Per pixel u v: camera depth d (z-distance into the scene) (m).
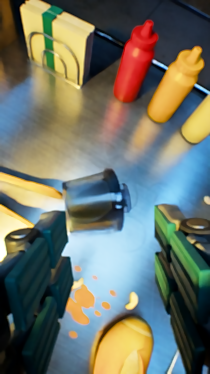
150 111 0.474
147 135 0.471
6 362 0.062
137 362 0.284
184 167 0.459
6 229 0.369
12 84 0.465
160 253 0.119
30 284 0.071
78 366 0.318
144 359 0.288
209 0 2.319
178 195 0.436
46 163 0.418
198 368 0.065
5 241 0.086
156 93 0.435
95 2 1.985
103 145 0.448
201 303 0.060
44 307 0.087
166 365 0.335
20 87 0.465
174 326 0.085
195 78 0.372
